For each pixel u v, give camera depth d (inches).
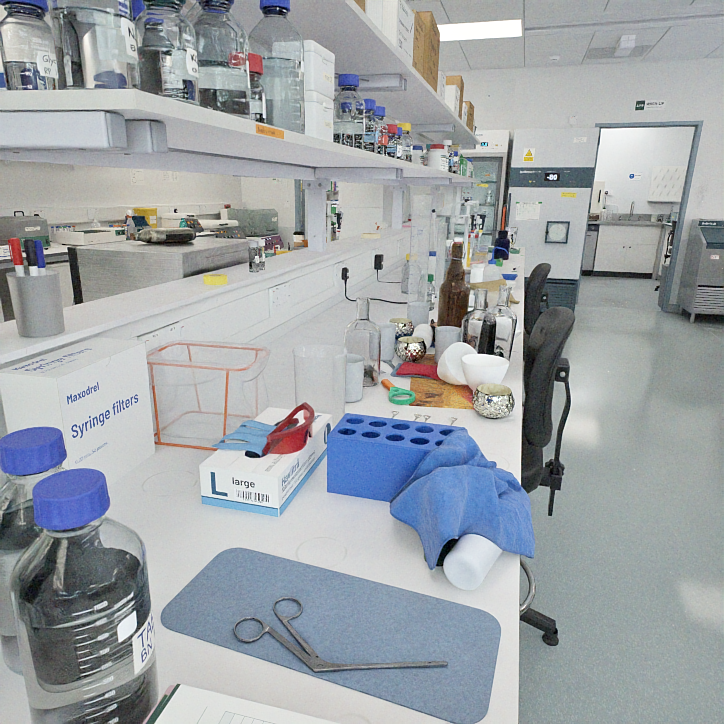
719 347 209.04
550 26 198.93
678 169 371.84
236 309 59.82
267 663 22.57
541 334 65.36
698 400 155.14
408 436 34.23
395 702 20.90
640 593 80.13
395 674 22.06
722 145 246.79
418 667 22.32
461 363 55.77
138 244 67.41
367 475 34.07
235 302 59.47
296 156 55.89
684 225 258.58
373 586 26.83
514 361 63.09
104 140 24.77
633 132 373.33
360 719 20.30
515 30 199.97
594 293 317.19
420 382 55.16
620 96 251.69
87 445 33.26
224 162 57.74
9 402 31.69
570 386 164.37
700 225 247.61
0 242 152.24
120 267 62.65
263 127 34.93
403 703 20.85
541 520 97.06
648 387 164.75
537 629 73.09
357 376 49.26
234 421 45.60
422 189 199.47
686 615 76.30
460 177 140.30
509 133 243.98
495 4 172.47
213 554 29.11
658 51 228.87
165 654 22.96
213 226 238.08
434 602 25.88
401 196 138.76
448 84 128.26
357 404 49.64
